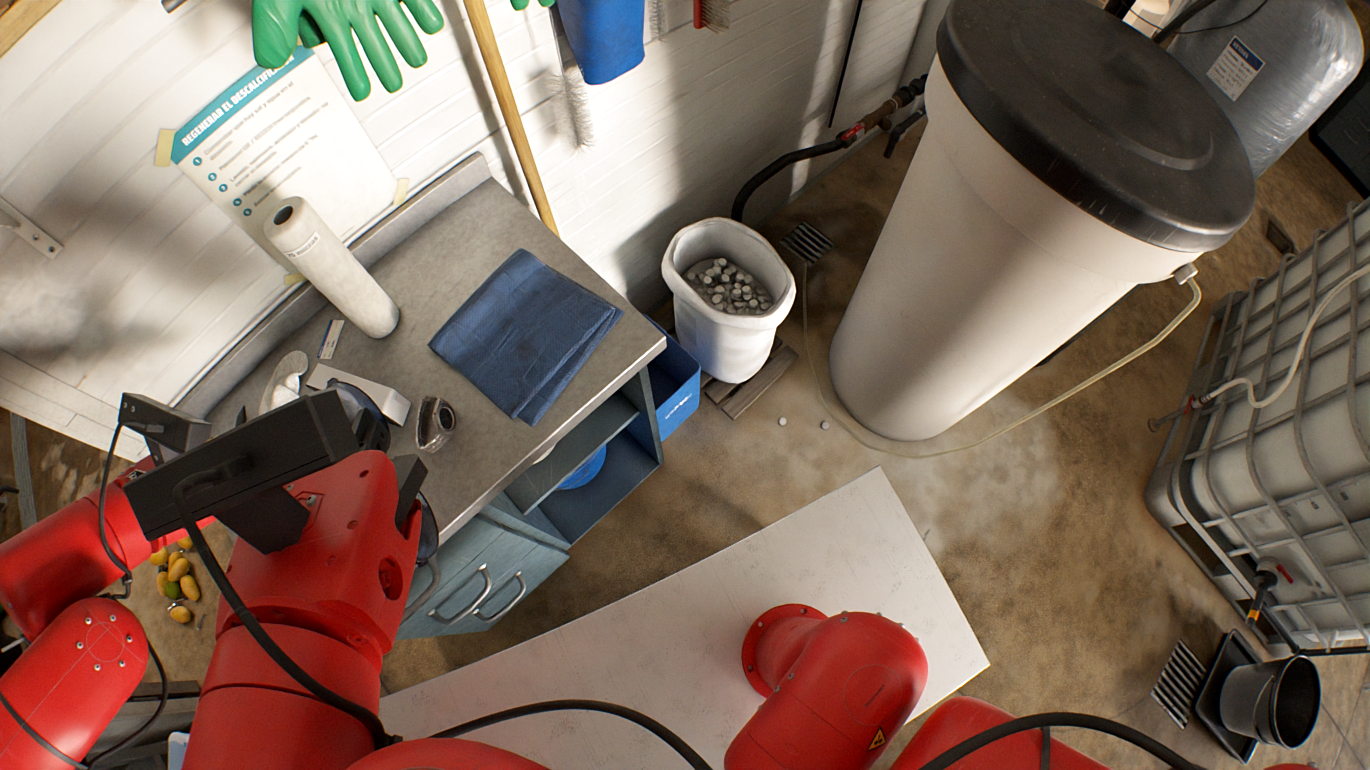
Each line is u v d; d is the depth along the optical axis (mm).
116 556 285
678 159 1206
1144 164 521
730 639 618
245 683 141
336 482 240
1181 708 1137
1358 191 2098
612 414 1073
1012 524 1410
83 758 181
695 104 1095
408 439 654
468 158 778
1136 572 1322
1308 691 887
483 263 756
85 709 187
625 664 608
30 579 209
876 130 1966
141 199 427
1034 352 931
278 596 175
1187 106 567
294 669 135
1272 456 945
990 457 1492
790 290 1207
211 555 135
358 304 632
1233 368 1291
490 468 638
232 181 511
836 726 311
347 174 638
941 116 700
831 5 1145
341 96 553
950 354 1025
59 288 391
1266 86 547
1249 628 1195
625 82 905
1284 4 440
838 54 1345
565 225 1087
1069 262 643
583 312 713
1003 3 659
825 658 347
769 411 1568
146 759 925
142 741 977
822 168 1858
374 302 656
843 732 309
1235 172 530
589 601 1371
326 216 657
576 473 1158
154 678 1217
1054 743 245
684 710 585
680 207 1367
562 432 671
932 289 938
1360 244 867
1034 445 1500
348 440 203
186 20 349
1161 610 1265
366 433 310
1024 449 1497
